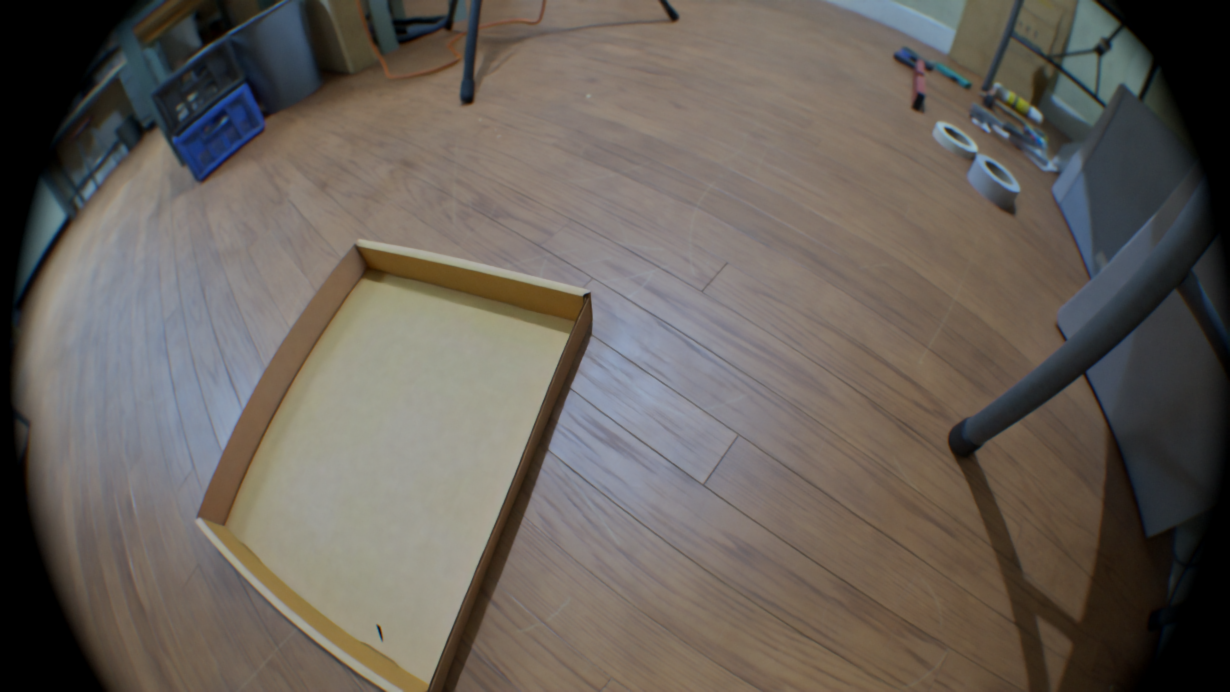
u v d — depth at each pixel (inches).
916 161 24.54
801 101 27.85
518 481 12.83
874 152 24.50
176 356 16.41
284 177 24.69
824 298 17.61
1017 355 16.14
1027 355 16.14
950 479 13.30
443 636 10.96
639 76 29.08
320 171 24.32
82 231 34.27
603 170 22.07
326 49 34.55
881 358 16.07
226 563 11.24
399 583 11.73
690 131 24.37
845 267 18.59
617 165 22.31
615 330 16.73
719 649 10.98
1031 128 33.29
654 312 17.16
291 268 19.22
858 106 28.51
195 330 17.33
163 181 31.44
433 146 24.35
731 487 13.62
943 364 15.90
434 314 17.11
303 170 24.78
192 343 16.85
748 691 10.21
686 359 16.07
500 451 14.17
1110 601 8.77
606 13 40.57
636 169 22.10
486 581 12.05
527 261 18.64
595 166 22.28
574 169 22.18
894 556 12.06
